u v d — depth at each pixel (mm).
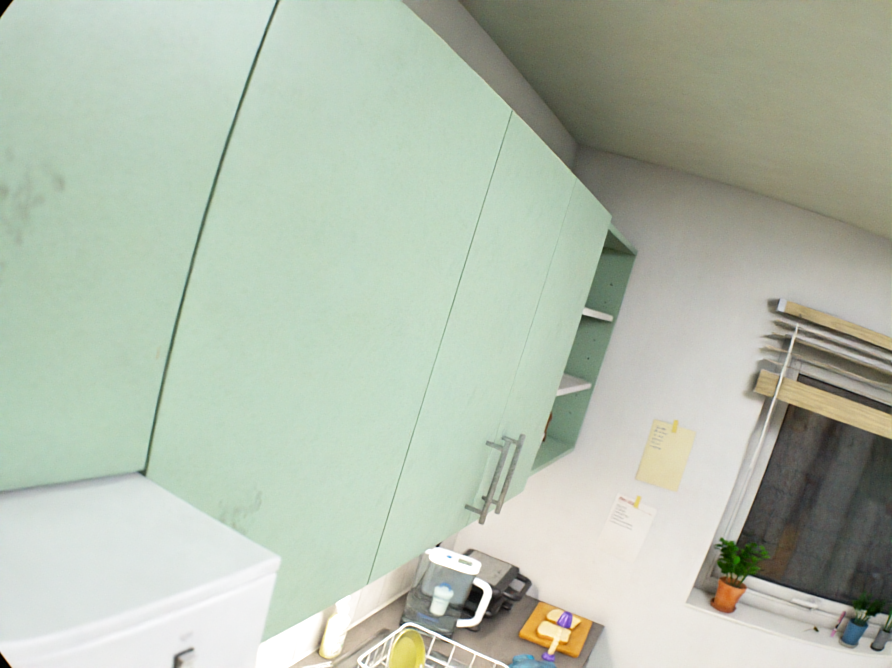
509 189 1017
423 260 840
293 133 551
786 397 2117
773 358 2171
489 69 1603
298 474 730
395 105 673
